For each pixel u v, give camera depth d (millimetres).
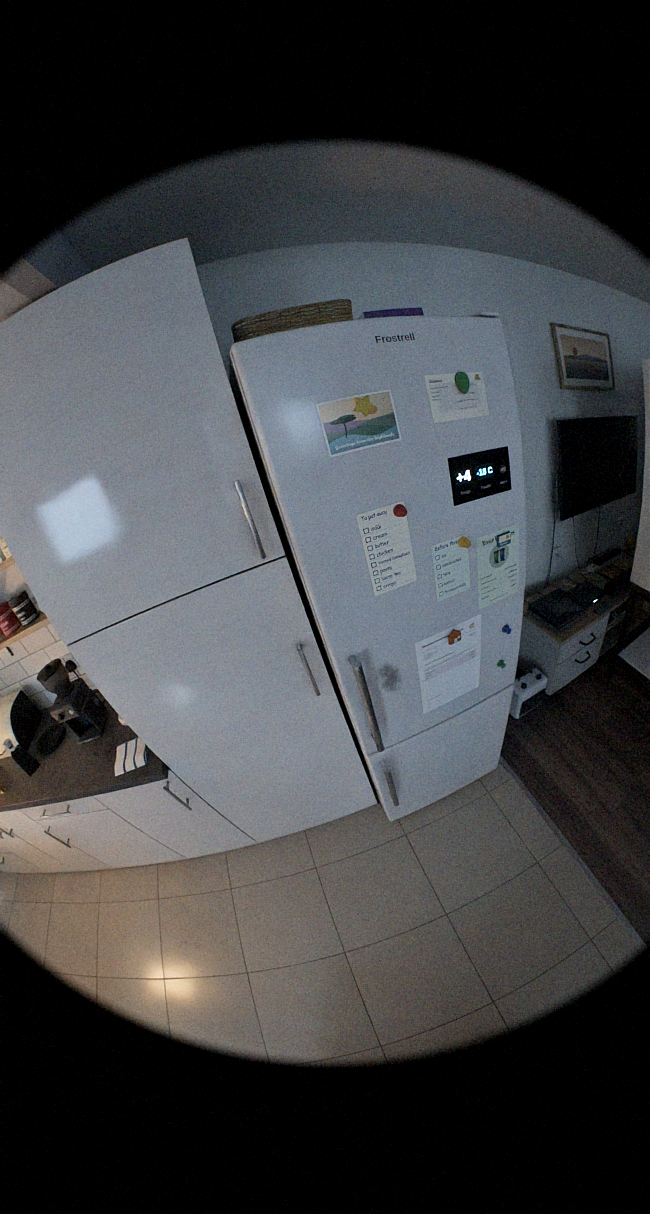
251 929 1014
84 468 515
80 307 355
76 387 435
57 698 987
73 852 1049
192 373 503
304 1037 557
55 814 848
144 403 501
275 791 1117
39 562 556
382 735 988
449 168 362
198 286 415
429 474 649
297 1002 697
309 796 1191
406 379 544
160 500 598
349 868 1235
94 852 1079
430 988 674
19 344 339
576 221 498
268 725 947
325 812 1291
